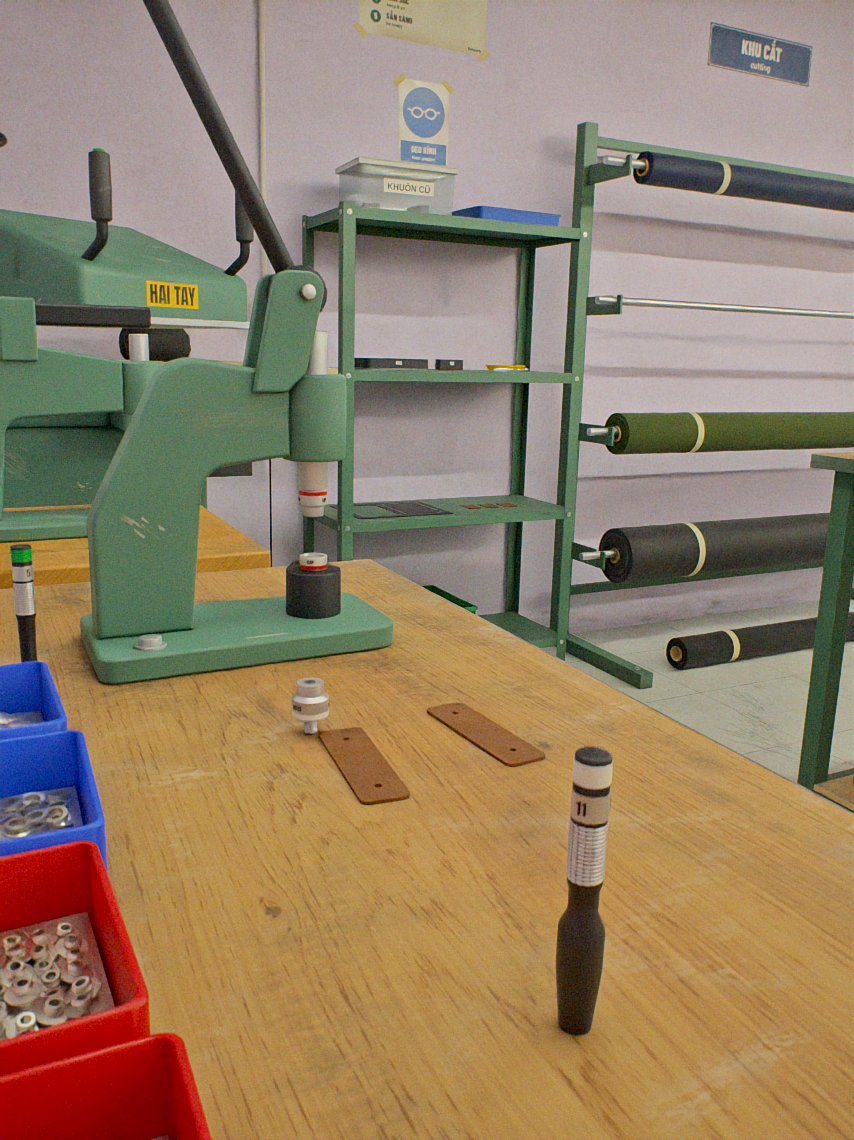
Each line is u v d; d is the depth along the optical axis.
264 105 2.581
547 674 0.637
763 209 3.471
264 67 2.560
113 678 0.594
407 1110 0.266
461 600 2.951
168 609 0.644
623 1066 0.285
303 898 0.369
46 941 0.320
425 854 0.404
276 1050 0.288
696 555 3.153
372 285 2.848
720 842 0.420
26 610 0.555
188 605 0.650
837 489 1.726
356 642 0.671
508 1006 0.311
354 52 2.678
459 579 3.207
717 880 0.389
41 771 0.433
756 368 3.617
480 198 2.949
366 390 2.910
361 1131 0.259
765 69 3.341
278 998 0.312
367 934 0.347
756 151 3.400
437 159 2.857
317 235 2.740
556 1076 0.281
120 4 2.386
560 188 3.069
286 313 0.632
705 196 3.339
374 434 2.953
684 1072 0.283
